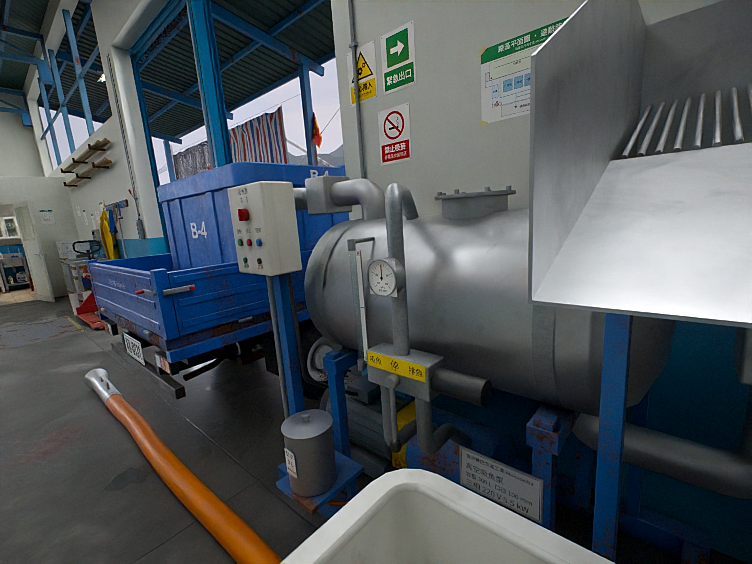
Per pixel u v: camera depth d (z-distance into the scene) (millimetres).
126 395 2869
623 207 440
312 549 596
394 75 1803
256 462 1953
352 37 1904
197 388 2902
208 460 1998
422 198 1836
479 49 1507
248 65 7432
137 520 1619
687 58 742
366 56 1894
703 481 901
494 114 1516
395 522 718
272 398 2648
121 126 4701
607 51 508
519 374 948
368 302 1235
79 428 2428
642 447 983
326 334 1524
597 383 825
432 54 1651
